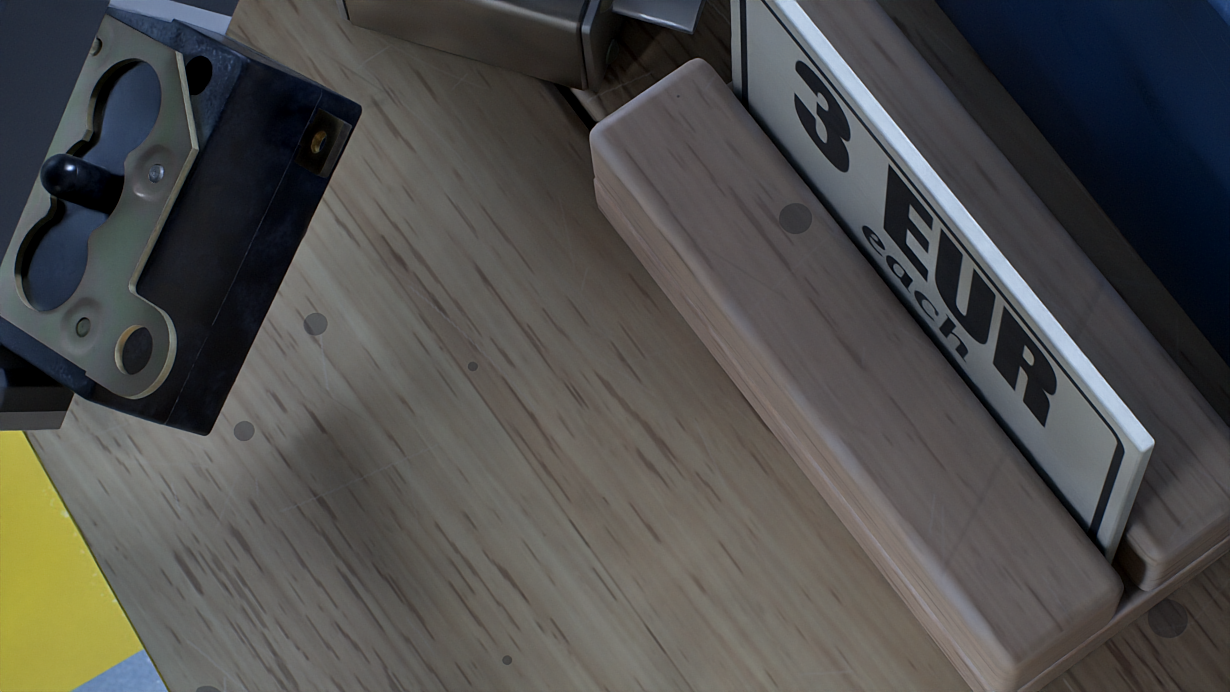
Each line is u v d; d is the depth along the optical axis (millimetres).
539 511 592
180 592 590
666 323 603
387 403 600
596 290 605
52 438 600
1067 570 548
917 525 552
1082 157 597
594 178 599
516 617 586
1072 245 567
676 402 598
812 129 553
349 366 603
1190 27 513
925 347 562
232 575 591
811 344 562
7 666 557
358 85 620
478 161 614
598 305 604
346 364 603
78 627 559
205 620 588
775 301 565
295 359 603
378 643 586
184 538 593
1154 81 541
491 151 615
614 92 618
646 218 575
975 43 613
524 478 595
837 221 576
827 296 565
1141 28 532
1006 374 540
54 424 502
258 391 602
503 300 606
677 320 603
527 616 586
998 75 612
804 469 588
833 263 567
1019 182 571
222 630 588
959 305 539
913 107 576
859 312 564
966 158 572
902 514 552
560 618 586
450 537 592
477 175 614
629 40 621
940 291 544
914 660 581
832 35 581
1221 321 583
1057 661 567
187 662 586
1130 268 603
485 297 606
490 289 606
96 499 596
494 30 602
